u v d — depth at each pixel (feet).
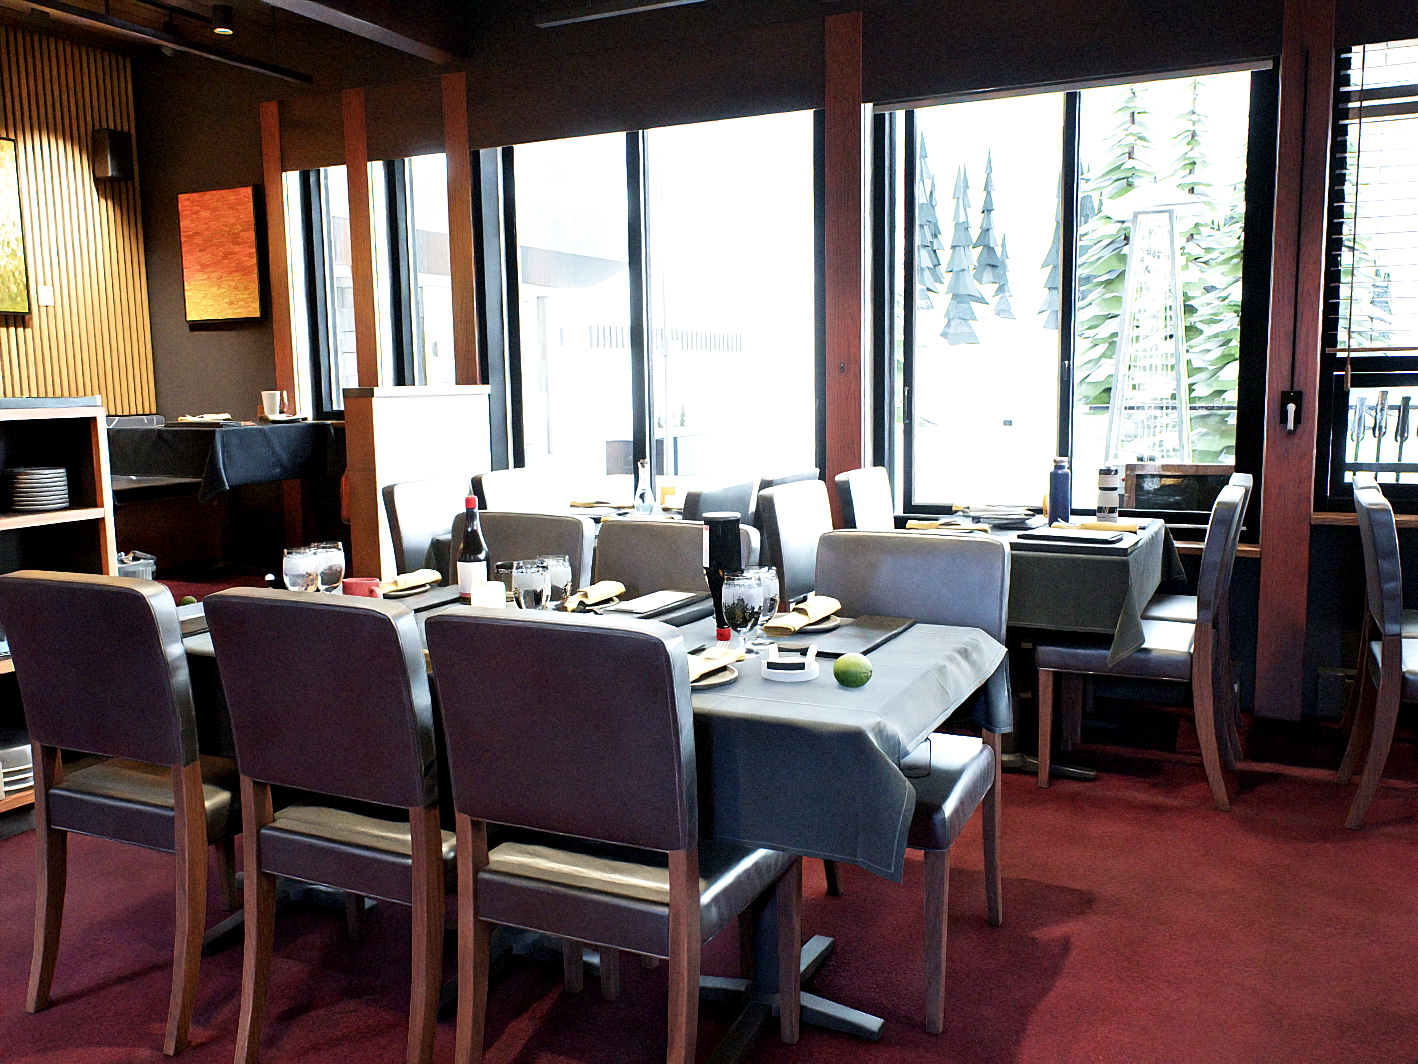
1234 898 9.753
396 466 17.248
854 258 16.263
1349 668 14.547
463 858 6.750
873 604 9.209
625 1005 8.240
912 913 9.575
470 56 18.516
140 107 21.676
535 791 6.429
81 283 20.853
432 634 6.426
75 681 7.850
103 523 12.213
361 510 17.076
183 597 17.815
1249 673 15.044
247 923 7.522
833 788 6.298
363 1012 8.203
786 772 6.395
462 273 19.074
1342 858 10.512
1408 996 8.194
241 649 7.101
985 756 8.637
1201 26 14.112
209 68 20.850
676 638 5.917
